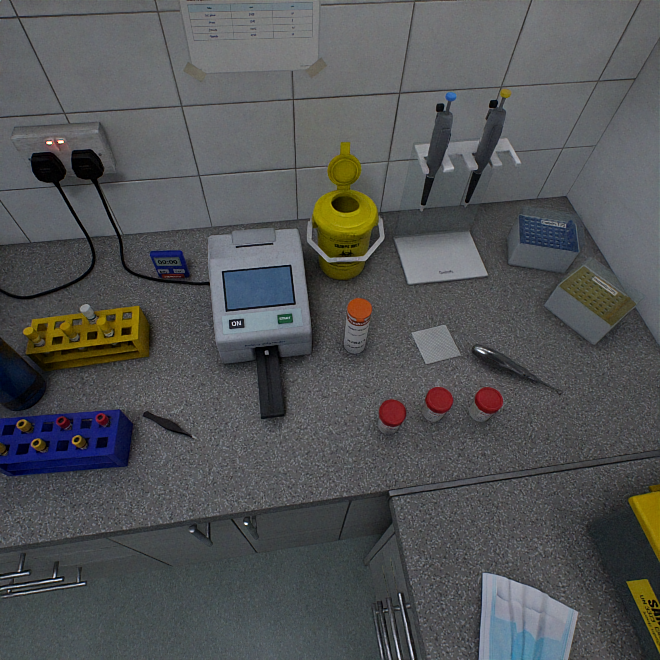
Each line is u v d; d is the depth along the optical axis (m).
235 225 1.069
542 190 1.127
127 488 0.747
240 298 0.810
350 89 0.840
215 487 0.751
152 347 0.889
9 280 0.967
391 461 0.781
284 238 0.853
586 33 0.818
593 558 0.708
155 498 0.740
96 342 0.817
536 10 0.773
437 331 0.921
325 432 0.806
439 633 0.651
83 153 0.821
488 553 0.708
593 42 0.834
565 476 0.775
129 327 0.838
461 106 0.902
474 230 1.079
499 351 0.904
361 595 1.468
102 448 0.715
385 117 0.898
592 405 0.846
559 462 0.788
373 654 1.386
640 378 0.879
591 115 0.965
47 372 0.855
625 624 0.663
